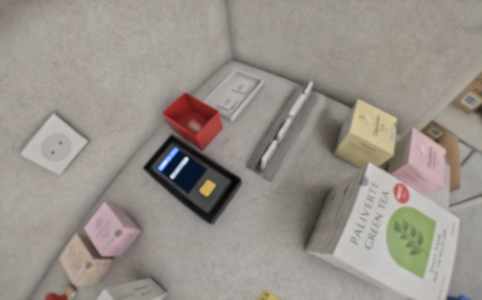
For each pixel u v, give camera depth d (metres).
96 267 0.243
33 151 0.187
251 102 0.451
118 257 0.288
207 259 0.285
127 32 0.254
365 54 0.311
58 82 0.195
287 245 0.288
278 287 0.254
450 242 0.138
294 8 0.327
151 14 0.271
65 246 0.294
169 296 0.253
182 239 0.305
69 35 0.178
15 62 0.132
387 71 0.304
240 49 0.512
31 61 0.149
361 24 0.271
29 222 0.211
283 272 0.265
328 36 0.333
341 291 0.236
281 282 0.257
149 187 0.359
